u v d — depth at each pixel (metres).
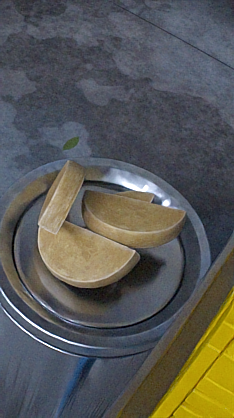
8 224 0.994
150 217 0.945
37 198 1.039
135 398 0.709
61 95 1.997
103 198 0.978
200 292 0.739
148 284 0.959
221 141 1.936
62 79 2.037
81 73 2.058
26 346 0.943
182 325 0.714
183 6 2.299
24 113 1.944
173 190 1.045
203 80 2.083
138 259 0.921
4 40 2.121
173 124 1.962
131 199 0.977
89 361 0.908
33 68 2.056
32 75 2.038
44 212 0.909
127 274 0.967
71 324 0.907
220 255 0.771
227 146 1.926
